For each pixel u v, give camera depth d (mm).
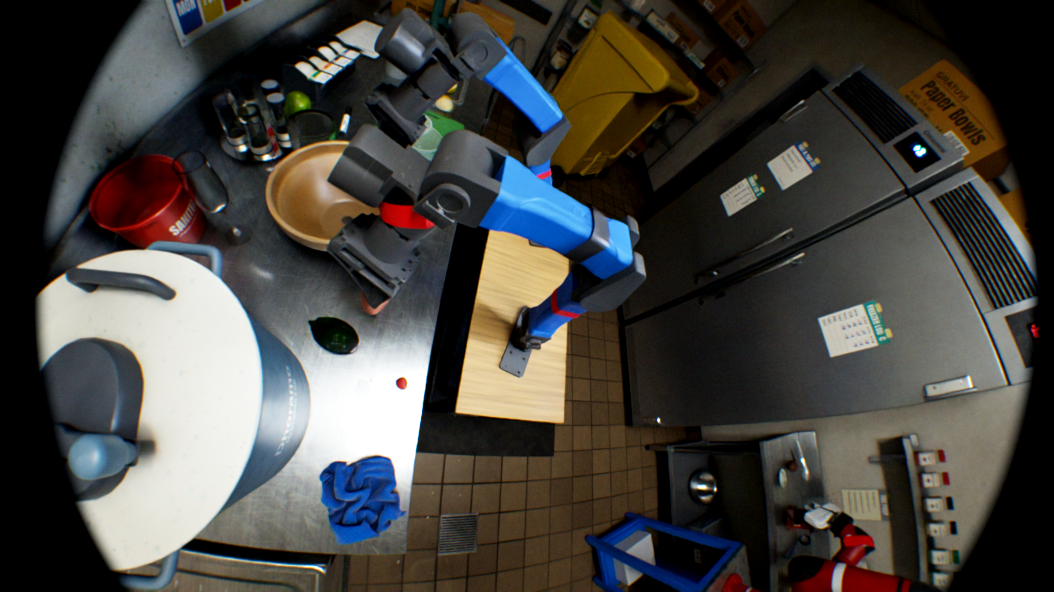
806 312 960
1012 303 350
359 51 780
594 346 1971
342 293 524
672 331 1605
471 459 1309
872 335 722
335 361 475
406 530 425
